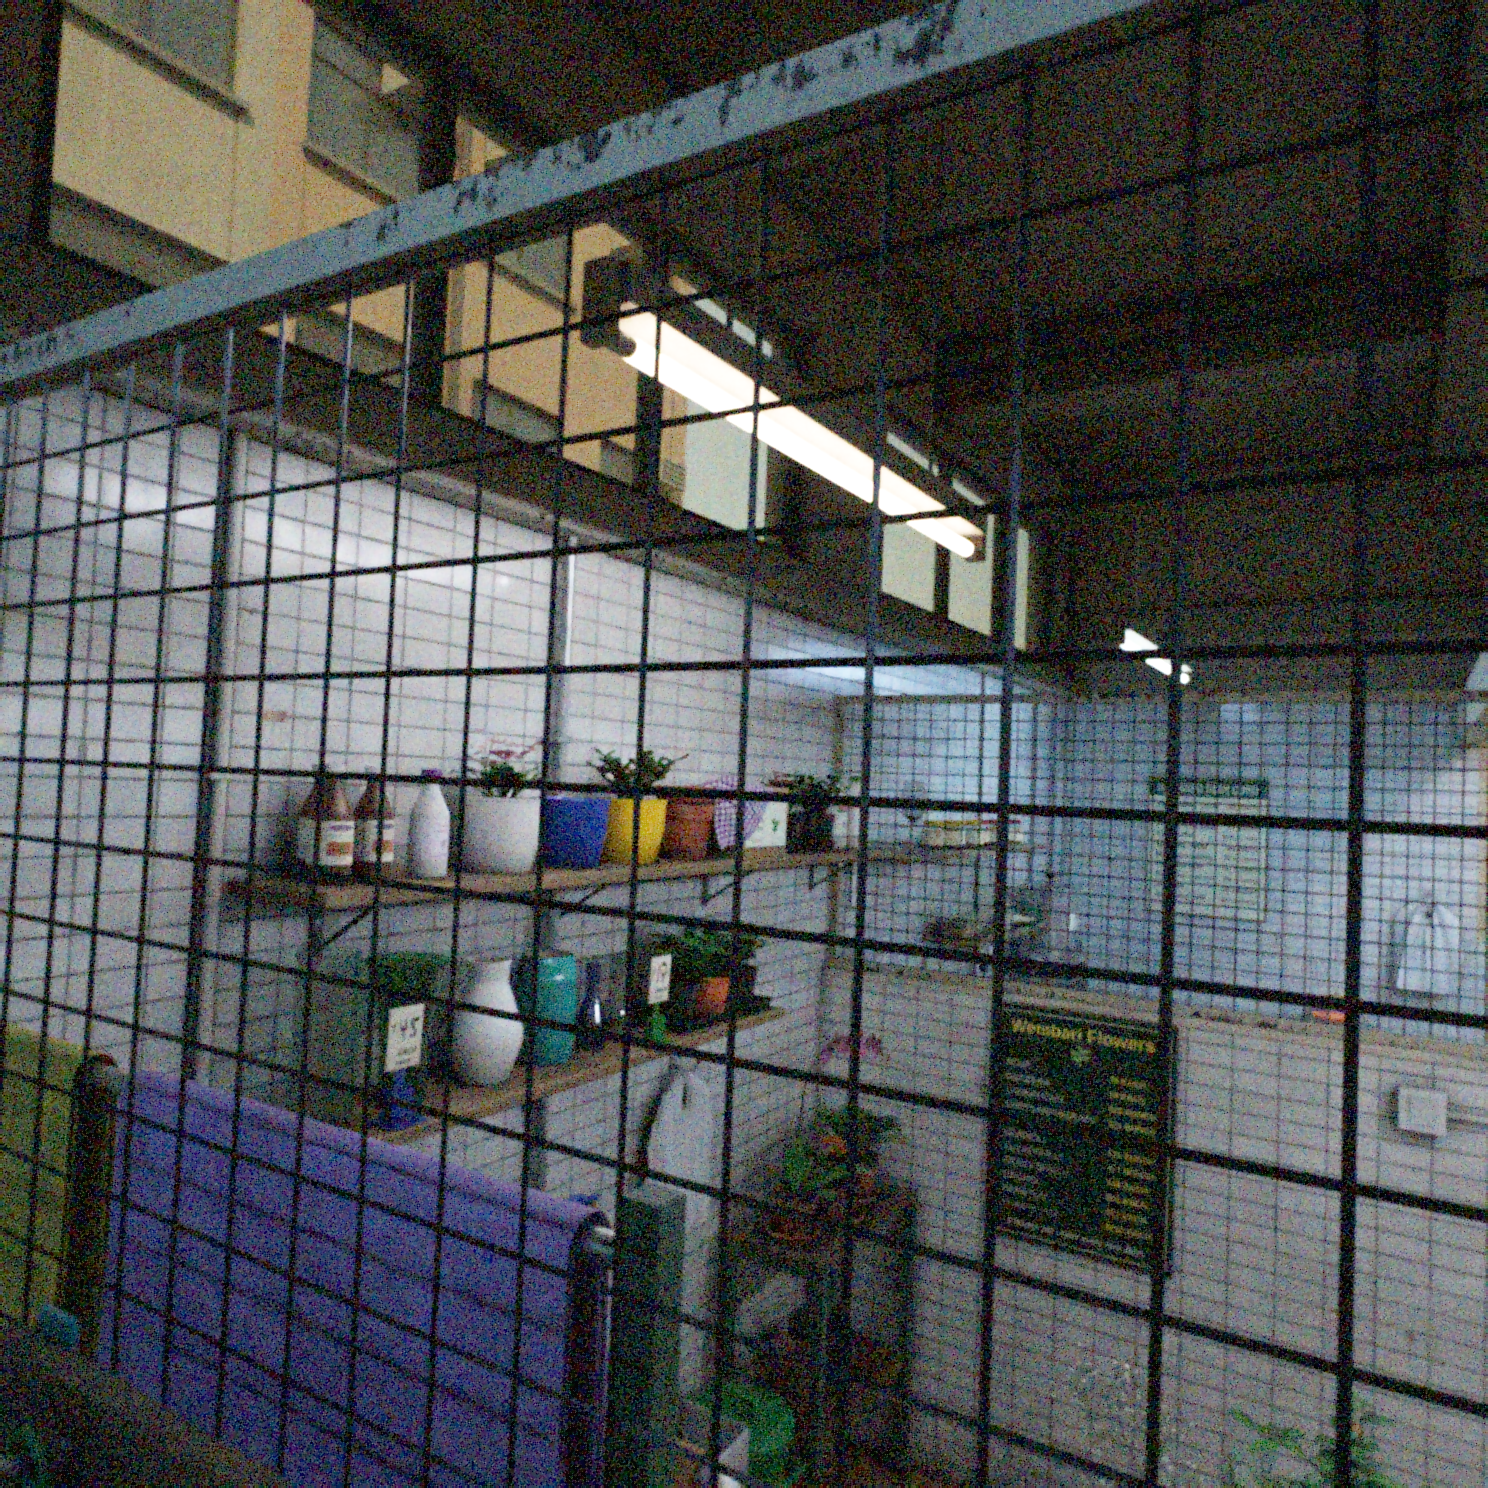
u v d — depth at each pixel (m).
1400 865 4.529
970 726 4.142
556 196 0.454
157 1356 0.723
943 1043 2.904
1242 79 2.318
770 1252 2.505
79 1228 0.842
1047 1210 2.722
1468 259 2.453
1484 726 3.572
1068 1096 2.710
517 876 1.752
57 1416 0.516
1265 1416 2.452
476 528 0.482
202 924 1.502
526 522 2.003
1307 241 2.972
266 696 1.581
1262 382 3.372
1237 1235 2.503
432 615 1.847
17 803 0.688
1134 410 4.323
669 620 2.441
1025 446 4.678
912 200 2.849
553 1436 0.544
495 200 0.474
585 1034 0.439
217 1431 0.545
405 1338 0.603
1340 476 0.306
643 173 0.432
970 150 2.616
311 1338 0.644
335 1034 1.693
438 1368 0.588
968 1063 2.864
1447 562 4.499
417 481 1.749
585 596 2.190
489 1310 0.572
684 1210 0.543
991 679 4.343
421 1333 0.479
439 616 1.861
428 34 1.847
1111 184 2.736
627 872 1.968
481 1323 0.574
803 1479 2.814
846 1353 0.367
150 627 1.433
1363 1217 2.373
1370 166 0.302
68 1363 0.527
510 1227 0.569
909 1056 2.953
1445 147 2.526
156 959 1.447
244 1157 0.552
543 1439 0.548
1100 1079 2.671
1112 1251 2.635
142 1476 0.477
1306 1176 0.301
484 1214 0.580
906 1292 2.870
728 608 2.652
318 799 0.530
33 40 1.301
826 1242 2.564
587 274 1.212
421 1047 1.842
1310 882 4.702
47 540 1.323
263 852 1.581
